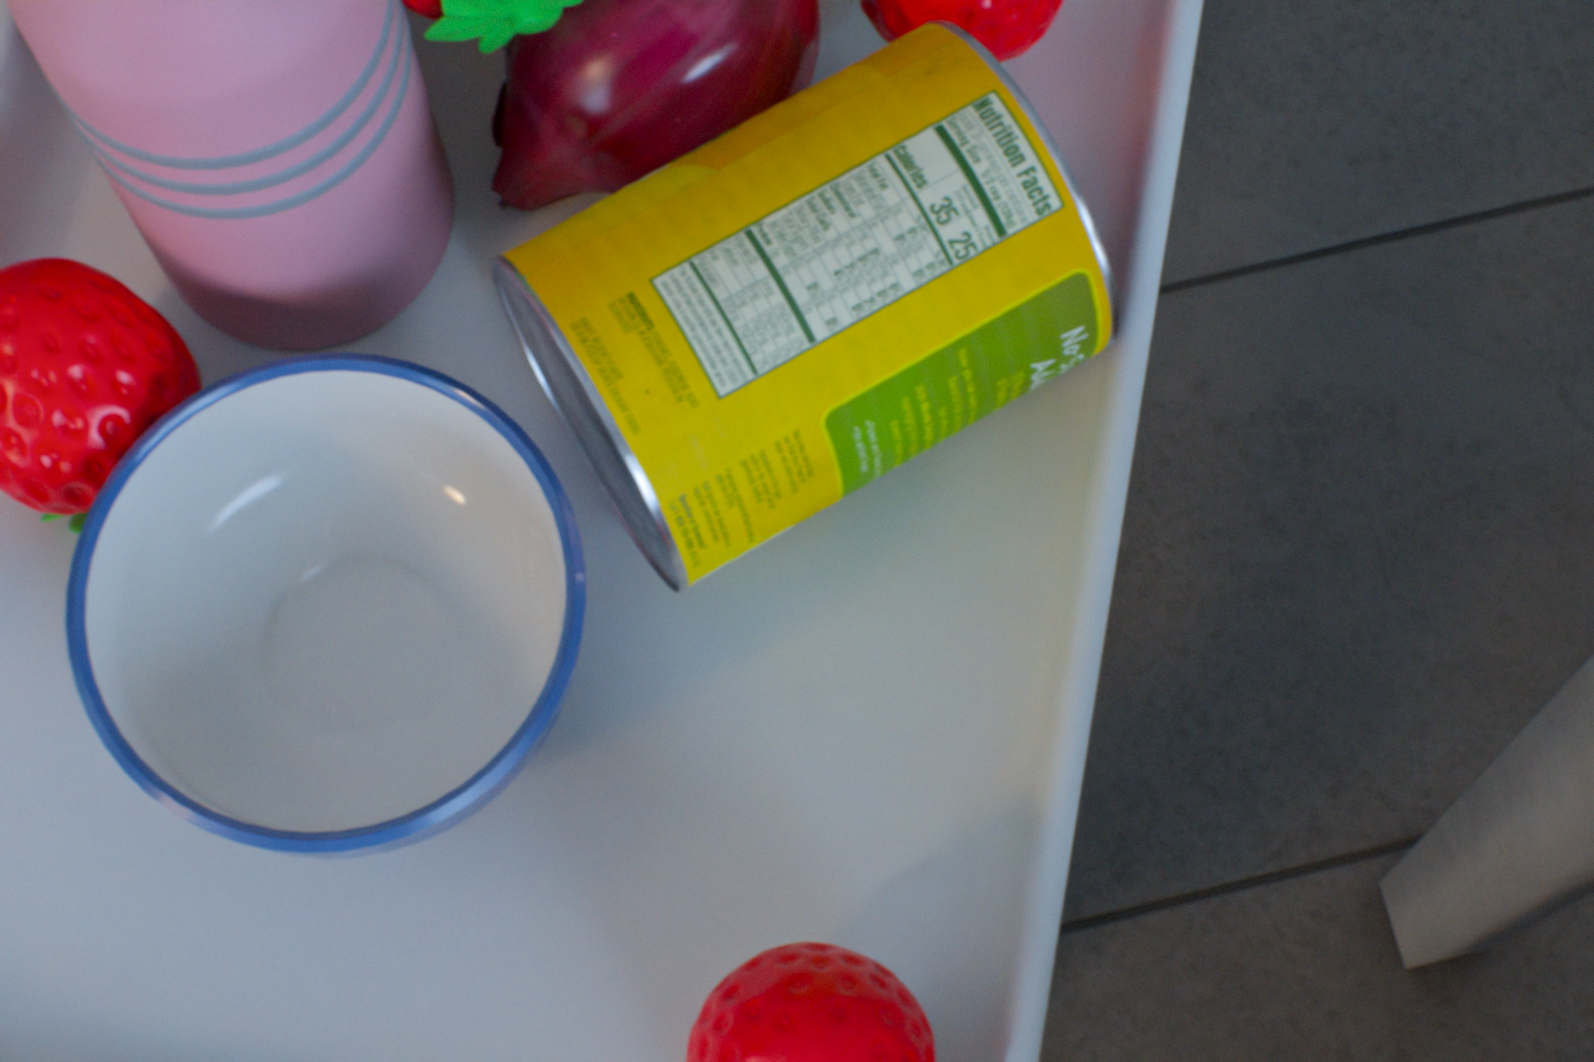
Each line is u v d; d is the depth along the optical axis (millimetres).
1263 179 1410
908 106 521
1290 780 1316
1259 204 1406
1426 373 1378
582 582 521
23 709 561
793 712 560
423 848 552
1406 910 1259
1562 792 981
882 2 574
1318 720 1324
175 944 547
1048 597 566
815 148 519
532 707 515
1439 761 1318
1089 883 1301
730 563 570
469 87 603
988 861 551
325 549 564
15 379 527
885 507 573
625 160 555
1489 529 1353
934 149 516
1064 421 579
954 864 551
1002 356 527
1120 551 1350
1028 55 605
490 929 547
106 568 530
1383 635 1337
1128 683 1330
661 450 506
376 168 526
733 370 507
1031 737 557
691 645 565
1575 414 1371
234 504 558
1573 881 1067
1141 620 1340
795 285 509
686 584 533
